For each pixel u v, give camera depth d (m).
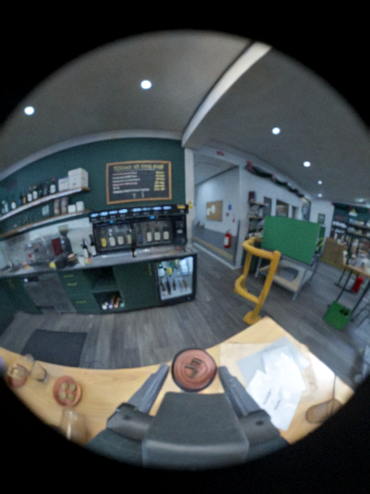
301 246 1.308
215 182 2.951
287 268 1.882
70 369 0.169
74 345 0.791
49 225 1.176
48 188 0.897
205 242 4.085
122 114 0.764
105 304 1.454
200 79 0.374
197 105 0.761
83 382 0.149
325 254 2.591
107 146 1.162
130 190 1.546
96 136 0.990
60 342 0.734
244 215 2.418
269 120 0.744
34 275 0.837
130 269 1.339
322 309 1.041
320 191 2.509
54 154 0.812
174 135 1.395
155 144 1.404
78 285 1.142
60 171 0.988
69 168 1.044
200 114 0.822
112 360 0.794
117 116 0.773
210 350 0.339
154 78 0.342
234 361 0.279
